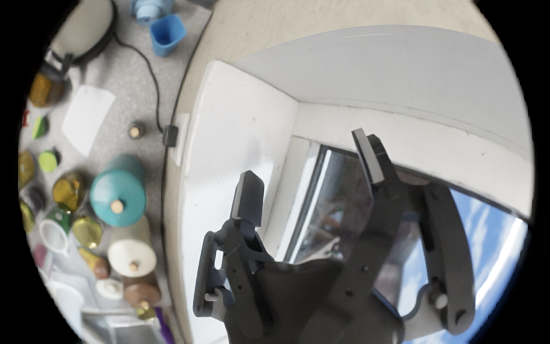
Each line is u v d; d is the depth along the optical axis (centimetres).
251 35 12.6
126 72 21.5
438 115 9.8
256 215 10.8
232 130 17.2
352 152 20.3
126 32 16.9
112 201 17.3
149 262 23.9
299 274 5.6
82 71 13.1
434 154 11.2
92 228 17.3
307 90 17.9
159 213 36.5
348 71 10.7
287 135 23.4
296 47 9.6
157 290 26.0
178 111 31.5
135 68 22.6
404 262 238.5
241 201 10.0
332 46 8.2
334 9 6.4
